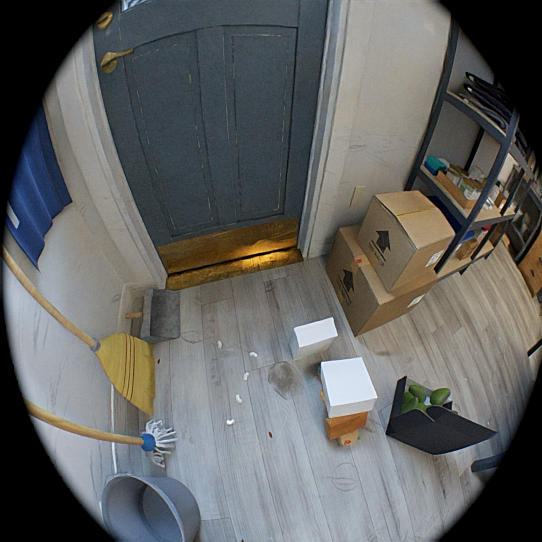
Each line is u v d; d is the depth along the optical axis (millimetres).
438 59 499
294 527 489
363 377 659
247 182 859
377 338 937
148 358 760
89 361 525
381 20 409
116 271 837
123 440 400
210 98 575
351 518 496
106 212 614
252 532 471
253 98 623
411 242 603
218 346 886
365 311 821
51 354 335
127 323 863
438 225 662
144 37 349
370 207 765
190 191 799
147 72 438
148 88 475
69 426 219
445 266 1038
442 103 621
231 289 1059
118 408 611
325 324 787
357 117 687
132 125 529
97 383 538
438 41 432
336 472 612
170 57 436
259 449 662
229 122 665
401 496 516
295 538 461
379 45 482
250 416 731
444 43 432
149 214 792
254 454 650
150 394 690
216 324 945
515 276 1268
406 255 629
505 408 602
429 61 514
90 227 633
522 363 734
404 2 335
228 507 523
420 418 494
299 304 1031
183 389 764
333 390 632
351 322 950
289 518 511
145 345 774
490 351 848
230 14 397
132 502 398
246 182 857
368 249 832
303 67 576
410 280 779
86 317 561
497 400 654
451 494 445
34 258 302
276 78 592
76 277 530
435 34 410
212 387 783
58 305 411
